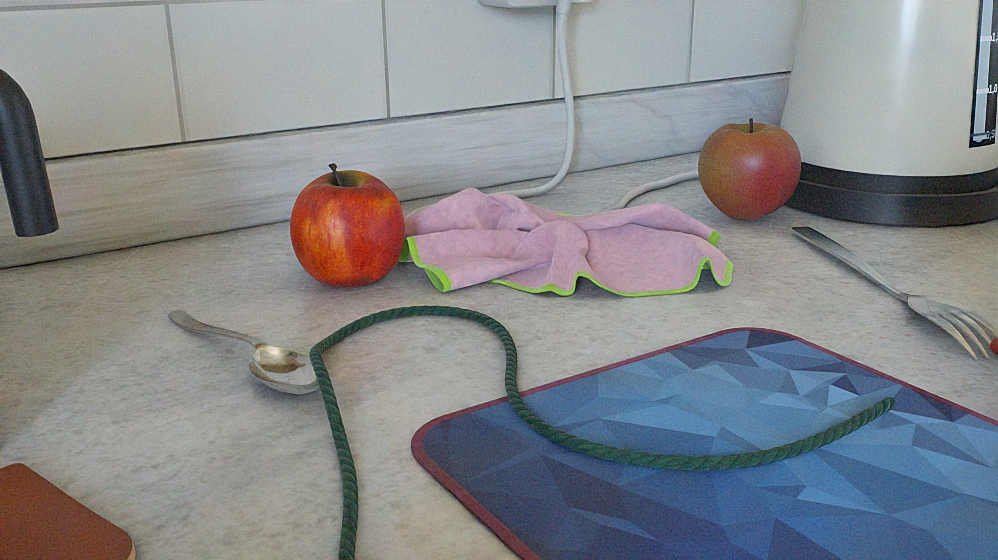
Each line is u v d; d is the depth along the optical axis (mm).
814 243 585
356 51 665
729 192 622
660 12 804
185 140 618
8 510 320
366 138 671
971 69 614
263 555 301
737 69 873
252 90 633
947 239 605
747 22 863
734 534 306
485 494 330
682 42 827
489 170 736
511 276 542
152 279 547
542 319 485
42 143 572
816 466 345
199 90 614
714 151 622
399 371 428
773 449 346
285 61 639
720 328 471
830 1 638
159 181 601
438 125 700
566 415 383
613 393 401
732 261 568
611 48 787
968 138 625
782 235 616
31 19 550
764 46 884
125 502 330
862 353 442
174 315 487
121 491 337
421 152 698
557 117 757
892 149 627
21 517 316
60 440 372
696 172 756
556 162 769
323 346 436
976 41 610
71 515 316
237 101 629
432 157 705
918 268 553
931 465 345
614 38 785
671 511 319
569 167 721
